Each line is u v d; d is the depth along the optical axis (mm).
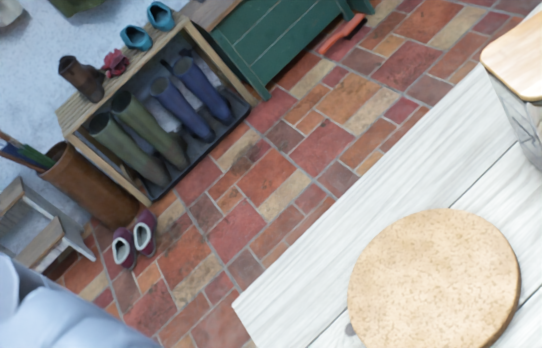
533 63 505
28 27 2367
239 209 2161
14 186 2523
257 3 2340
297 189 2035
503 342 527
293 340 669
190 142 2707
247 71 2438
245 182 2248
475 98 742
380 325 600
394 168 748
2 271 51
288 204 2014
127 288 2266
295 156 2164
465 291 567
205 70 2775
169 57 2673
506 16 1960
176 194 2499
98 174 2458
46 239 2463
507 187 629
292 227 1926
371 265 656
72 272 2599
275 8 2383
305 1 2428
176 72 2454
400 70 2117
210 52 2383
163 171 2541
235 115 2617
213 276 2008
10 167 2569
